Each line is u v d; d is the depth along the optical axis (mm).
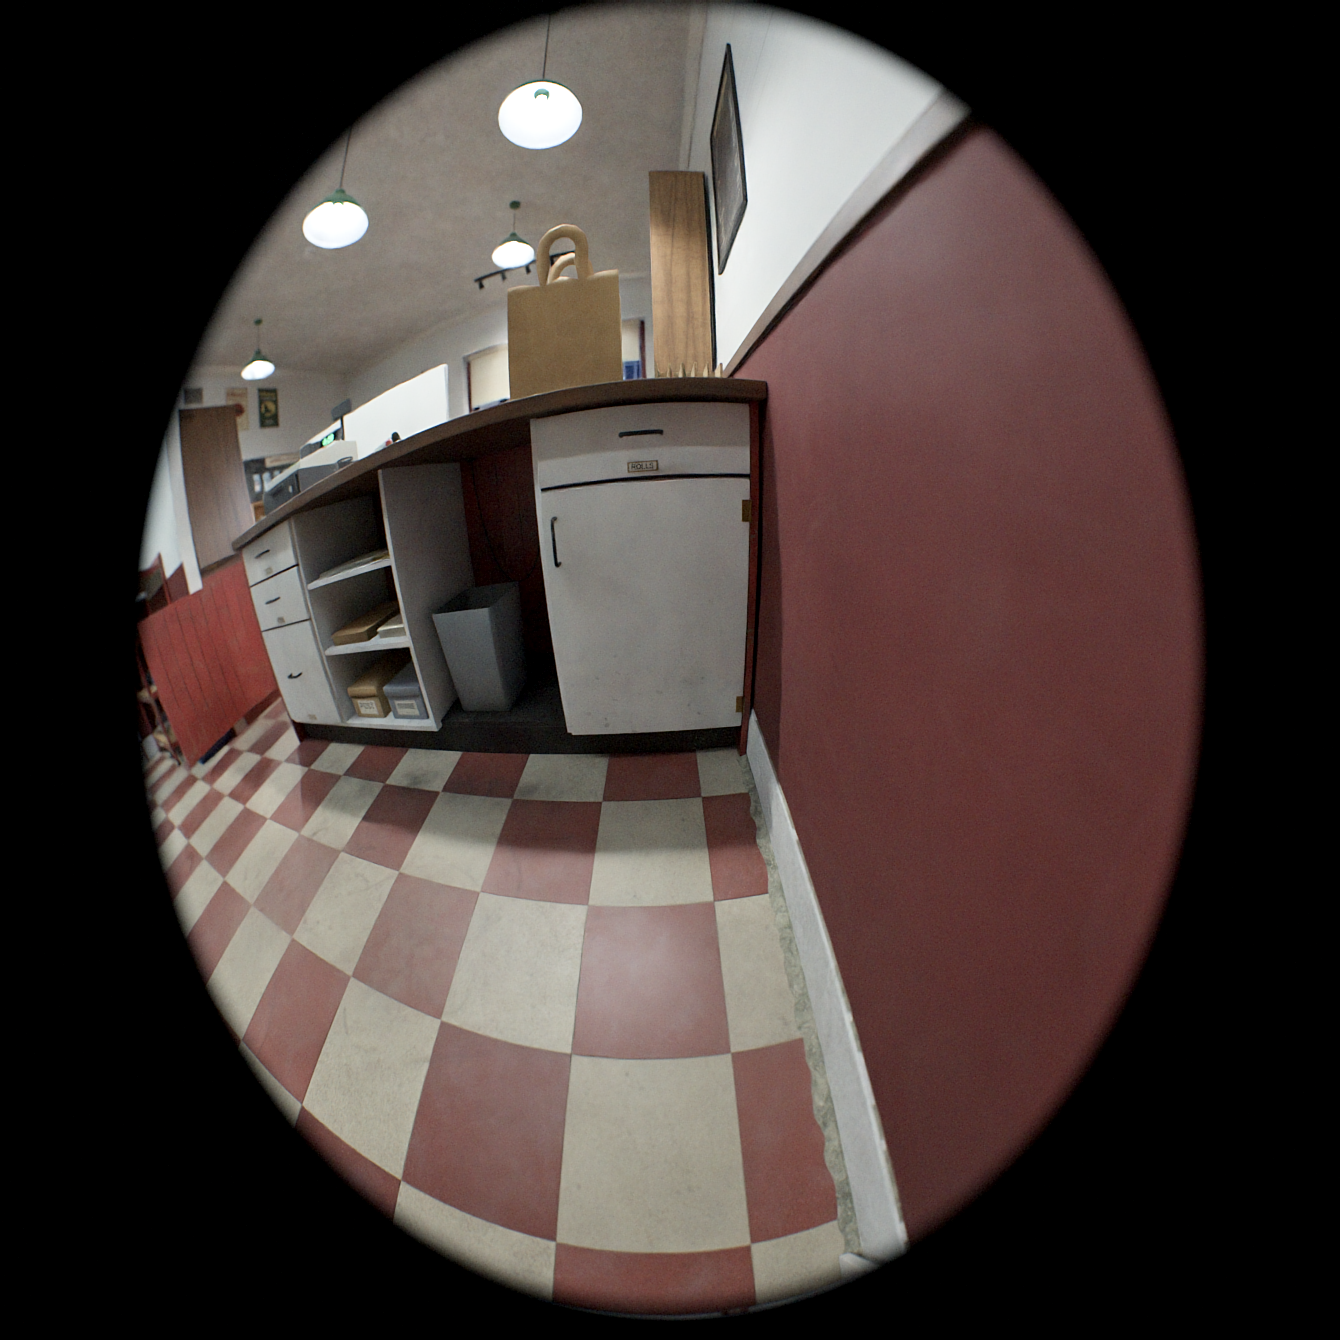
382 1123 217
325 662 943
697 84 666
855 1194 180
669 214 945
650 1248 166
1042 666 145
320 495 676
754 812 909
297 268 803
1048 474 122
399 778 988
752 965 571
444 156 782
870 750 395
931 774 272
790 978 534
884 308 252
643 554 863
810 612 588
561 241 2006
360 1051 304
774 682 824
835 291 334
